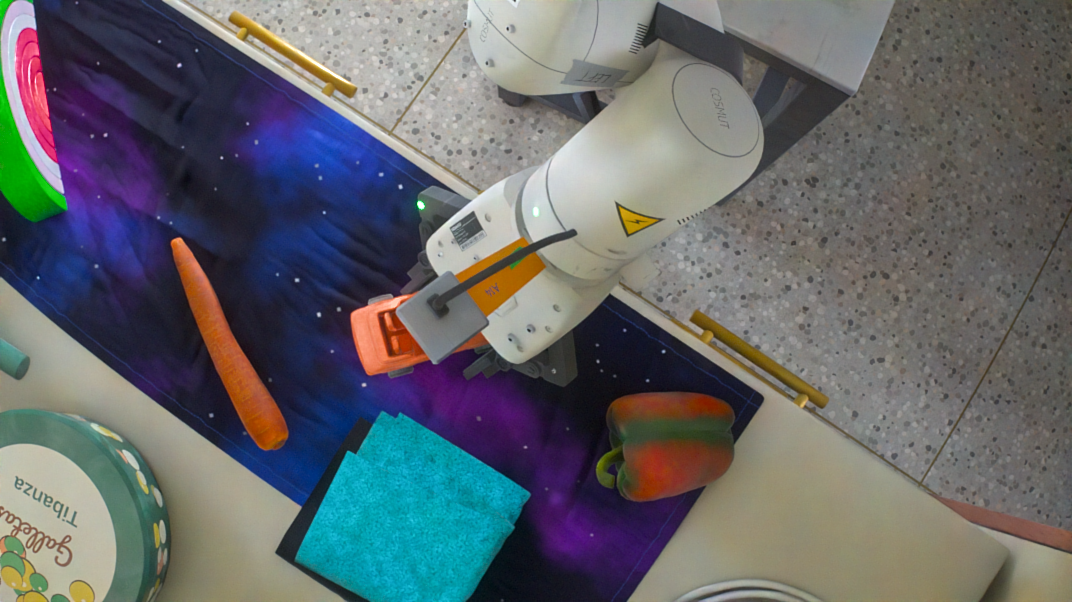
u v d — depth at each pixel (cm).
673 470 70.7
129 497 71.0
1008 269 165.9
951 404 164.0
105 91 80.1
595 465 77.9
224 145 79.7
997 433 163.7
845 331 165.0
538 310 65.4
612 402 78.3
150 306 78.7
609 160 54.5
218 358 76.1
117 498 70.9
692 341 78.8
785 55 94.8
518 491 76.9
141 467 75.9
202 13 168.8
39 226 79.1
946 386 164.3
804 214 166.5
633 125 52.7
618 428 72.4
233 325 78.6
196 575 77.1
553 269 62.9
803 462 78.0
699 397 73.5
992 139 167.8
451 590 74.9
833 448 78.1
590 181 56.0
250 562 77.2
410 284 75.0
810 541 77.5
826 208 166.6
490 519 75.7
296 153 79.7
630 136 52.9
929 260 166.0
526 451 77.9
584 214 57.3
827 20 95.0
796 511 77.7
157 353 78.4
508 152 167.0
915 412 163.9
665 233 57.5
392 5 169.0
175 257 77.5
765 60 98.9
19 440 71.2
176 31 80.5
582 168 56.4
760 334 164.9
